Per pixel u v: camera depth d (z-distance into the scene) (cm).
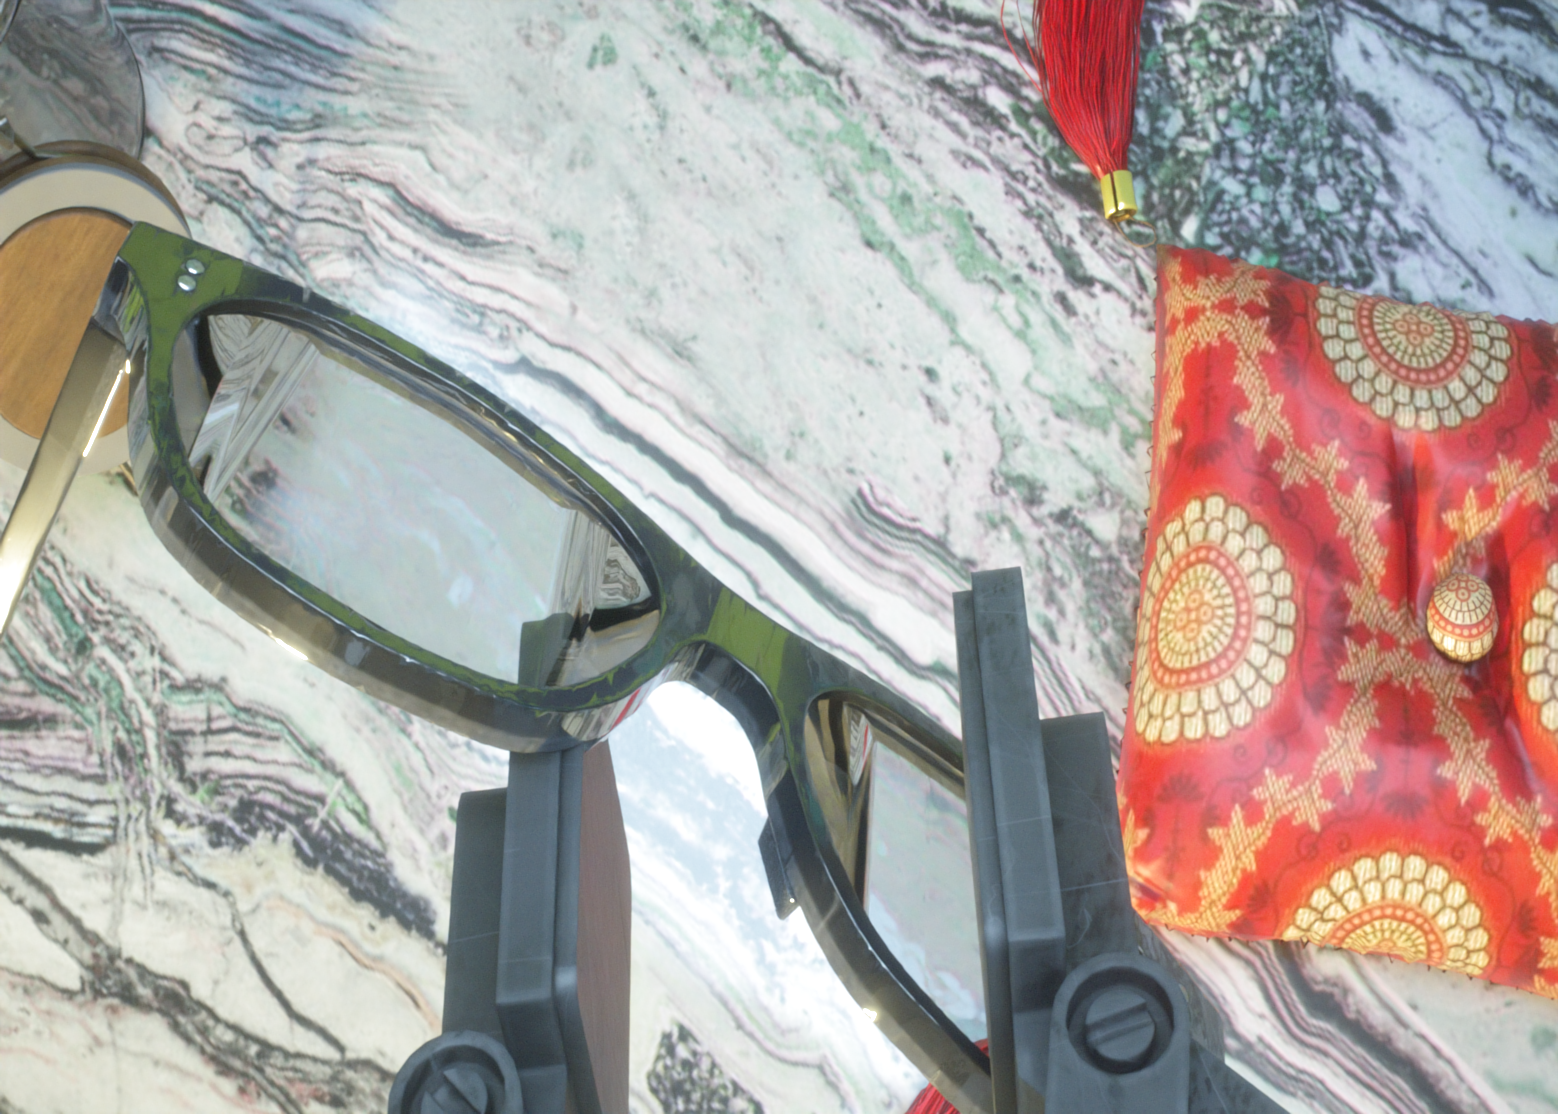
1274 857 50.5
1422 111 57.1
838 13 58.5
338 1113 54.3
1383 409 51.8
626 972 24.6
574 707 22.3
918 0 58.4
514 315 57.6
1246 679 50.6
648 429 56.9
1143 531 54.0
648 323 57.3
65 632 56.9
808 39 58.4
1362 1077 53.0
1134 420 56.1
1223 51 57.7
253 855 55.6
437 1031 54.5
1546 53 57.1
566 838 22.2
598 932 22.8
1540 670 50.1
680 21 58.7
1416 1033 53.1
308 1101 54.4
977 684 22.7
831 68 58.2
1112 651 55.2
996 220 57.3
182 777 56.0
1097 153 56.7
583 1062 21.6
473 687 21.8
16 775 56.3
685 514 56.4
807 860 23.3
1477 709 50.6
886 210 57.5
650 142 58.2
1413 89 57.2
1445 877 50.3
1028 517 55.9
